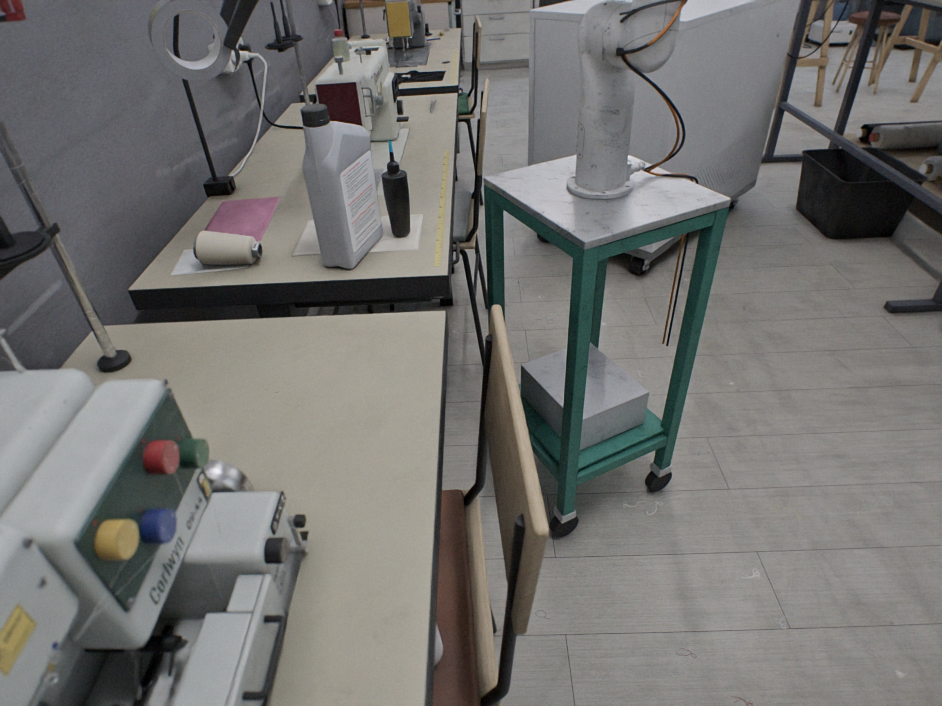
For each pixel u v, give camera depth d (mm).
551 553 1427
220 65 897
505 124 4184
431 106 1804
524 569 540
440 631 792
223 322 914
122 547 374
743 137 2505
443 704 718
